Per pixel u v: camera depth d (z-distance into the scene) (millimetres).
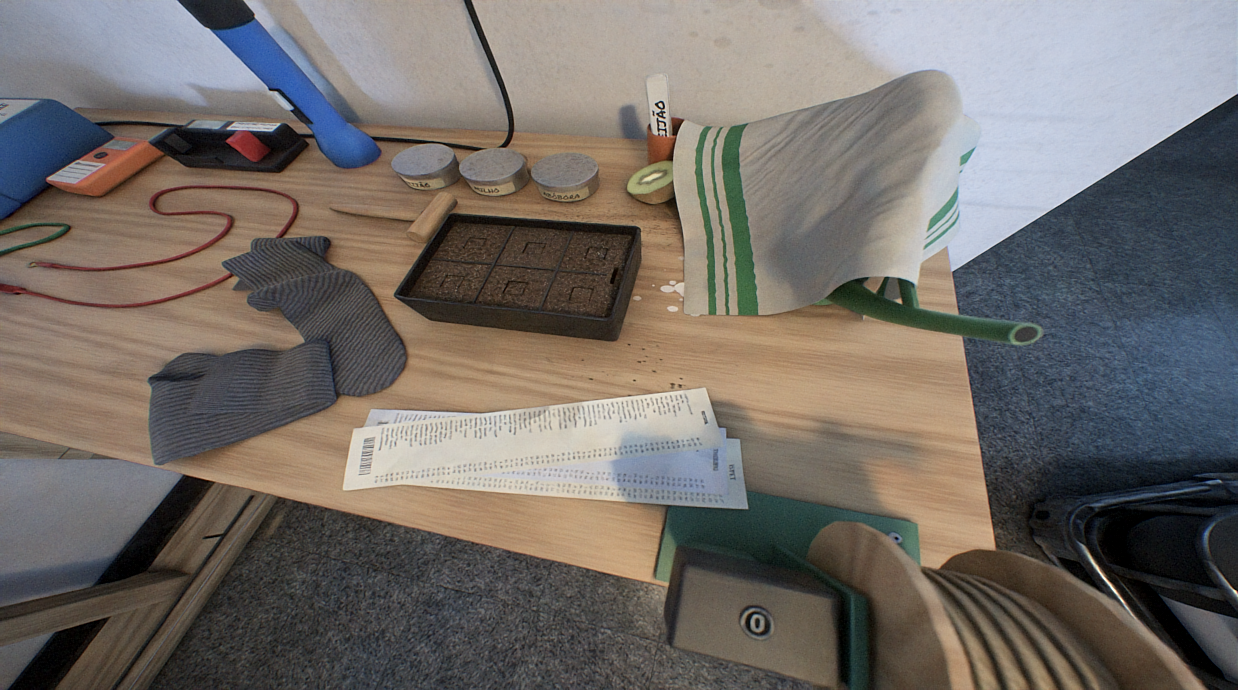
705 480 256
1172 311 1197
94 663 884
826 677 135
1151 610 768
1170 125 356
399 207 425
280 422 297
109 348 351
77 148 496
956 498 246
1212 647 674
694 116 436
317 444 291
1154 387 1082
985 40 319
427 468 274
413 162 420
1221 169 1488
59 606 749
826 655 138
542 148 463
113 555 957
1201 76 316
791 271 295
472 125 508
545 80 426
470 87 452
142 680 865
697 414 283
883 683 129
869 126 223
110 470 912
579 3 347
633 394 296
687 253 361
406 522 259
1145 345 1146
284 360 317
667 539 240
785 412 281
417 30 397
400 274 374
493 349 324
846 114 244
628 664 849
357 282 364
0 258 424
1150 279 1260
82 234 436
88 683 866
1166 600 729
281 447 292
